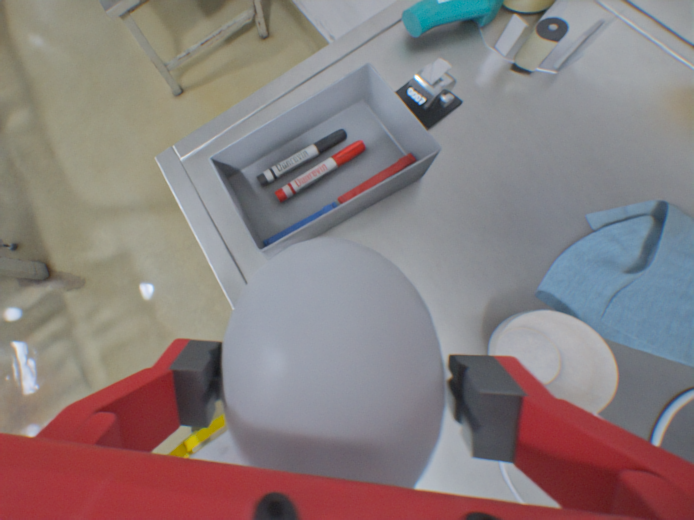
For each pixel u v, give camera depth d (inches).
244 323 3.30
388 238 16.47
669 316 13.23
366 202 15.82
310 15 53.01
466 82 17.59
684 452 12.23
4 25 78.04
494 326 14.55
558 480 2.46
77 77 68.32
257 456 2.84
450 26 18.60
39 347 54.55
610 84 15.98
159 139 59.74
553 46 15.19
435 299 15.33
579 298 14.07
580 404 12.18
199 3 65.94
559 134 15.92
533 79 16.85
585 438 2.25
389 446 2.56
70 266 57.17
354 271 3.20
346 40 19.70
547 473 2.53
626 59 16.10
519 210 15.48
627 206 14.53
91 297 54.74
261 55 59.40
